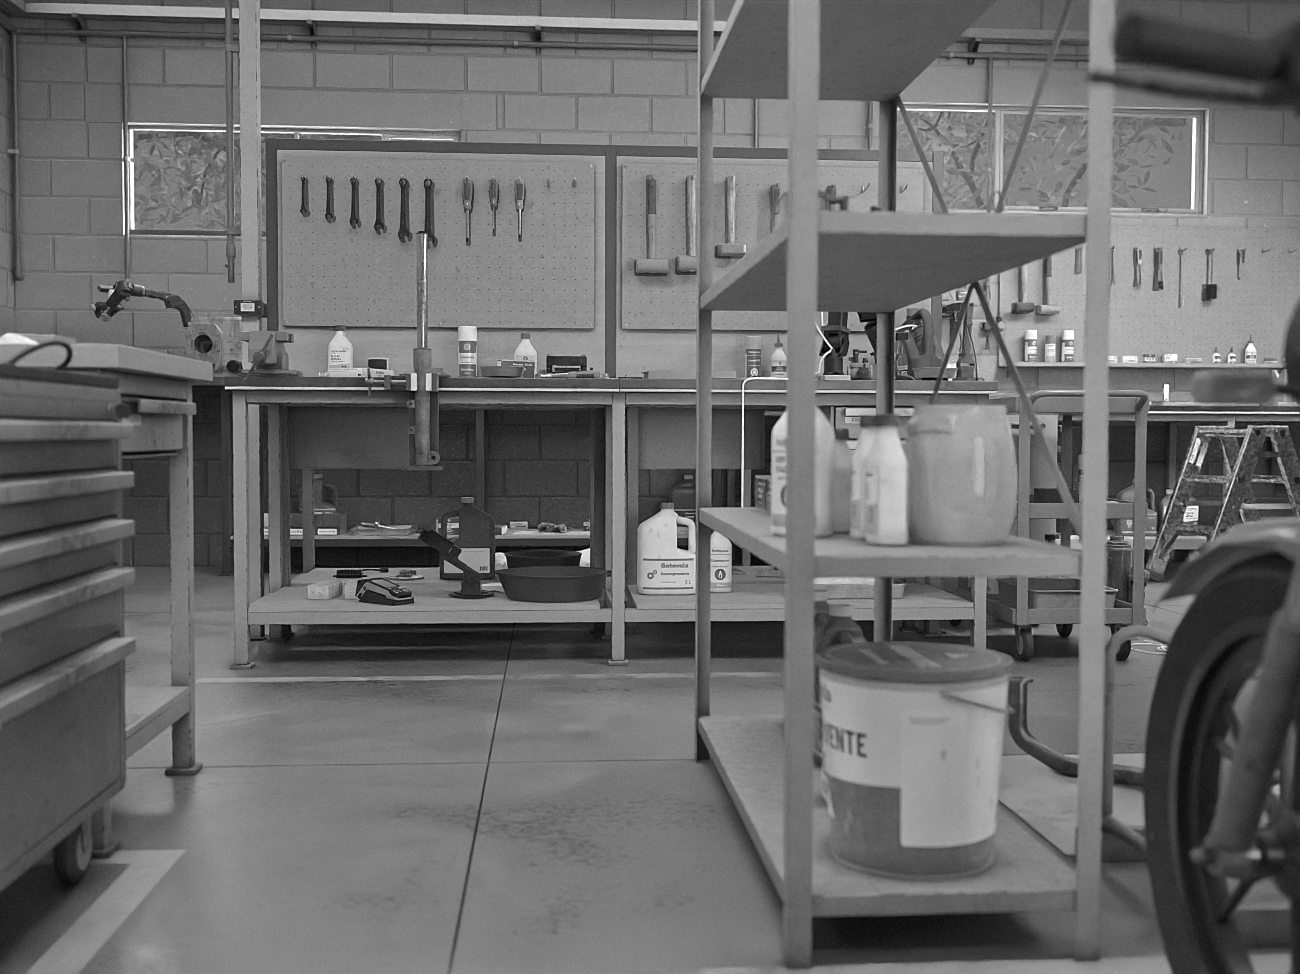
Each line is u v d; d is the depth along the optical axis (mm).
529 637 4869
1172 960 1599
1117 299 7706
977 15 2408
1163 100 7704
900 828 1939
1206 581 1609
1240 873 1375
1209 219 7750
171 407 2668
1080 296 7689
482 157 4793
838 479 2254
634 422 4942
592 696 3789
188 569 2906
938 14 2402
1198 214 7745
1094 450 1874
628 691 3863
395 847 2411
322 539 6932
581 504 7542
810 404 1841
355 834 2488
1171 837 1623
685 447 5005
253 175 4728
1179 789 1613
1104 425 1874
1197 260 7732
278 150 4739
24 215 7258
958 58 7606
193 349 6724
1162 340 7735
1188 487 6781
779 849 2079
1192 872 1598
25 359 2298
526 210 4791
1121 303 7709
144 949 1935
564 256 4807
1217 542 1463
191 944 1954
